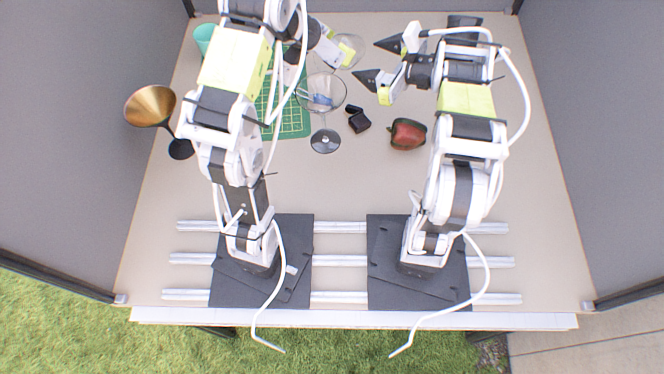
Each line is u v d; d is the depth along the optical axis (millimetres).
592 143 788
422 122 978
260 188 589
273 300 760
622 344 826
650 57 631
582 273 792
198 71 1081
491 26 1130
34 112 598
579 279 787
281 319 772
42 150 615
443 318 763
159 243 850
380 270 772
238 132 449
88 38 722
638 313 782
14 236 562
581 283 783
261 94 1032
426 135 960
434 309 743
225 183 514
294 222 835
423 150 940
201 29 1029
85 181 719
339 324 764
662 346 717
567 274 792
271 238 682
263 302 759
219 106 459
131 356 1465
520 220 850
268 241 669
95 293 718
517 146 938
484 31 576
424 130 905
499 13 1154
